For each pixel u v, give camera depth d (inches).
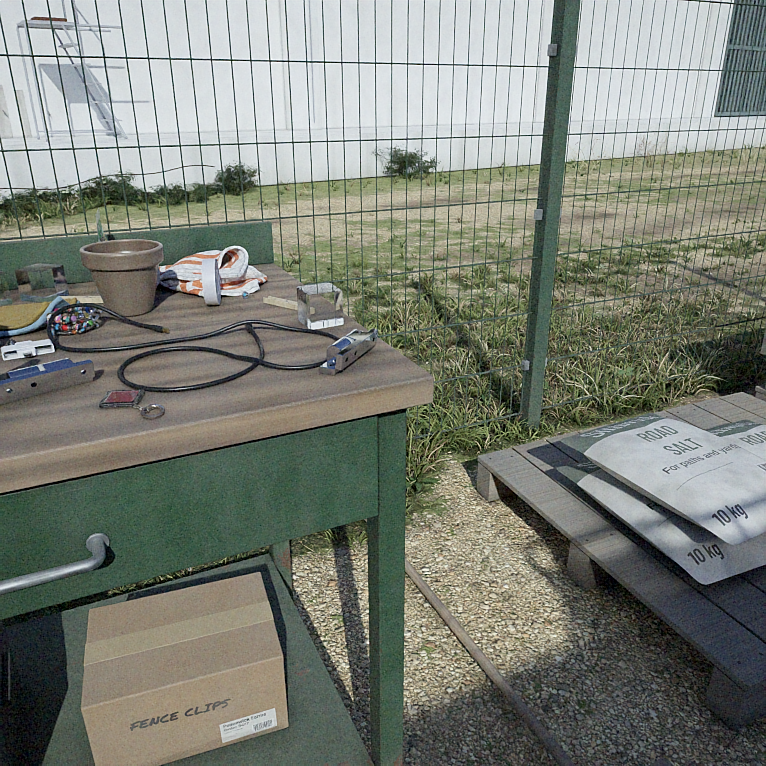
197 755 42.26
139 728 40.00
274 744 42.97
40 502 25.24
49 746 42.87
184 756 42.00
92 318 37.17
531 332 94.91
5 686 40.12
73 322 37.47
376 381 29.98
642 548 66.35
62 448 24.37
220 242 49.33
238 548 29.86
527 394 98.37
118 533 27.08
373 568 35.65
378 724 39.63
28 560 25.84
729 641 54.72
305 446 29.49
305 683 47.45
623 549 65.91
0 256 43.49
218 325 37.45
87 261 36.99
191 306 40.89
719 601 59.06
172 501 27.62
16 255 43.87
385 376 30.52
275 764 41.68
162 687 39.51
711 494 60.37
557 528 70.04
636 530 65.73
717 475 62.55
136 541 27.55
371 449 31.13
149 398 28.33
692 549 60.71
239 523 29.41
